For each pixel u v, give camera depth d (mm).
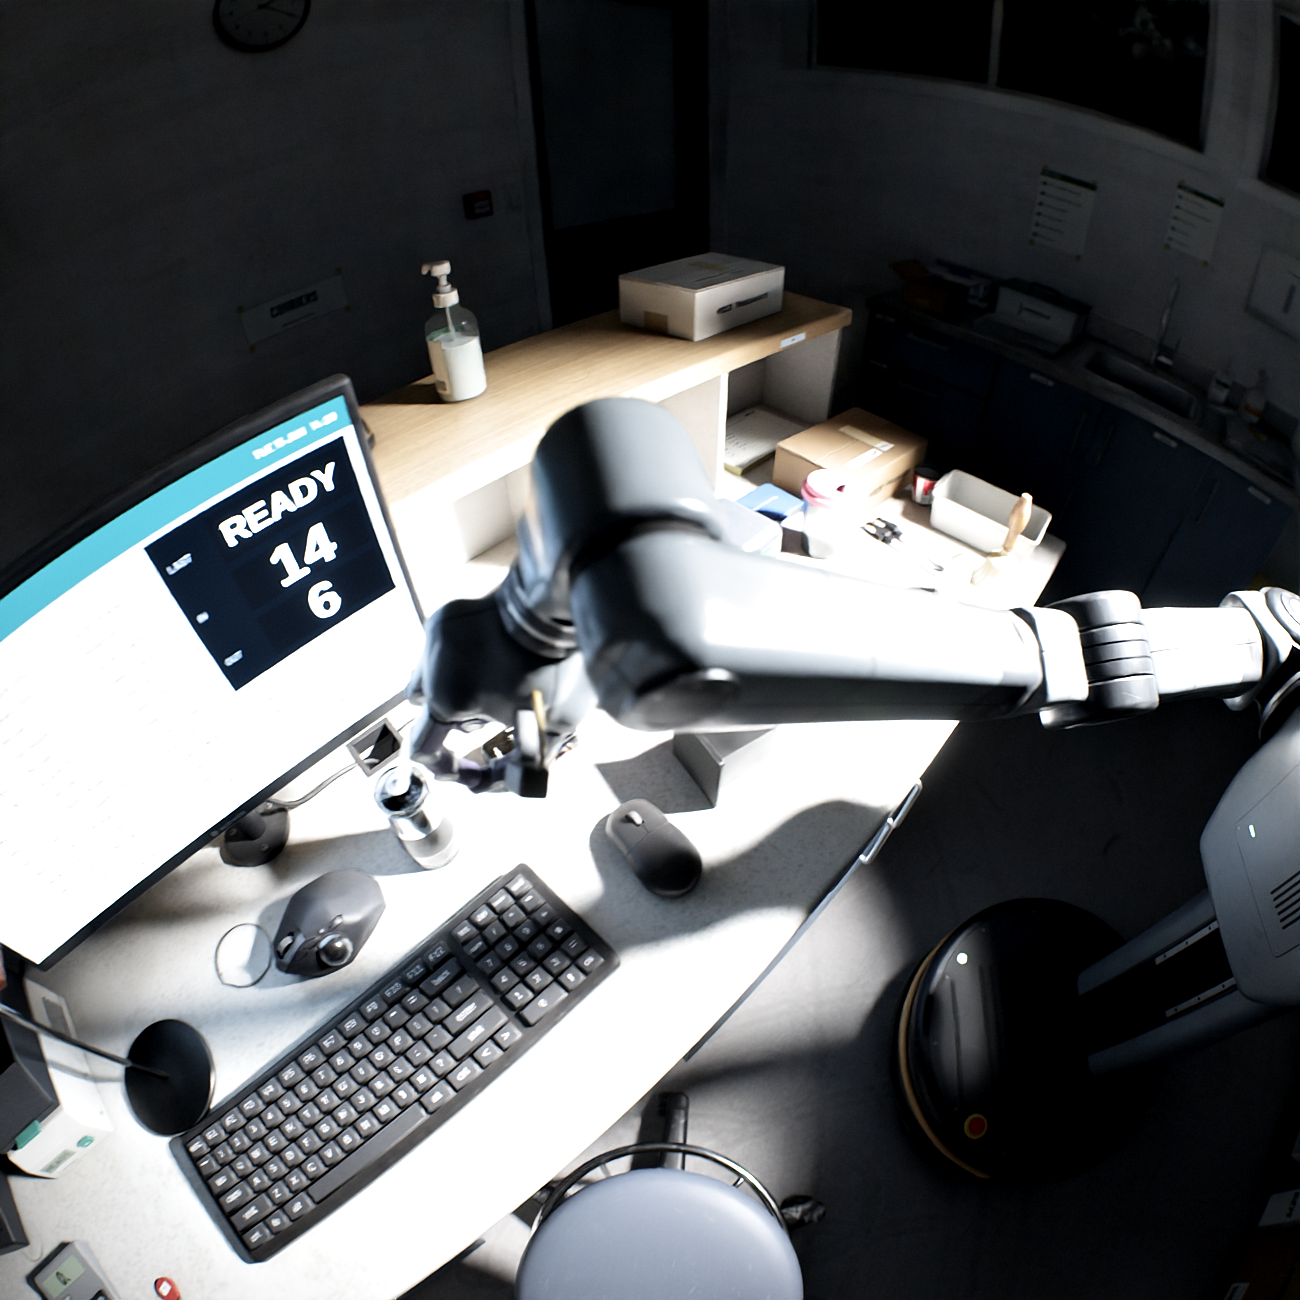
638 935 539
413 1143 401
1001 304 1747
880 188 2003
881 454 935
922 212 1952
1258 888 434
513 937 520
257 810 614
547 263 2198
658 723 242
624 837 574
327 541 446
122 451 1393
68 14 518
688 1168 1046
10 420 1076
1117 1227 797
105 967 484
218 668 424
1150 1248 730
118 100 815
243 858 575
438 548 848
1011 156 1565
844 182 2089
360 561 479
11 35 427
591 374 773
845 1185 995
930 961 1102
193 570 373
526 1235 948
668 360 799
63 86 668
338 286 1629
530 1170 401
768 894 560
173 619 377
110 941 505
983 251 1881
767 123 2121
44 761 332
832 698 278
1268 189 947
